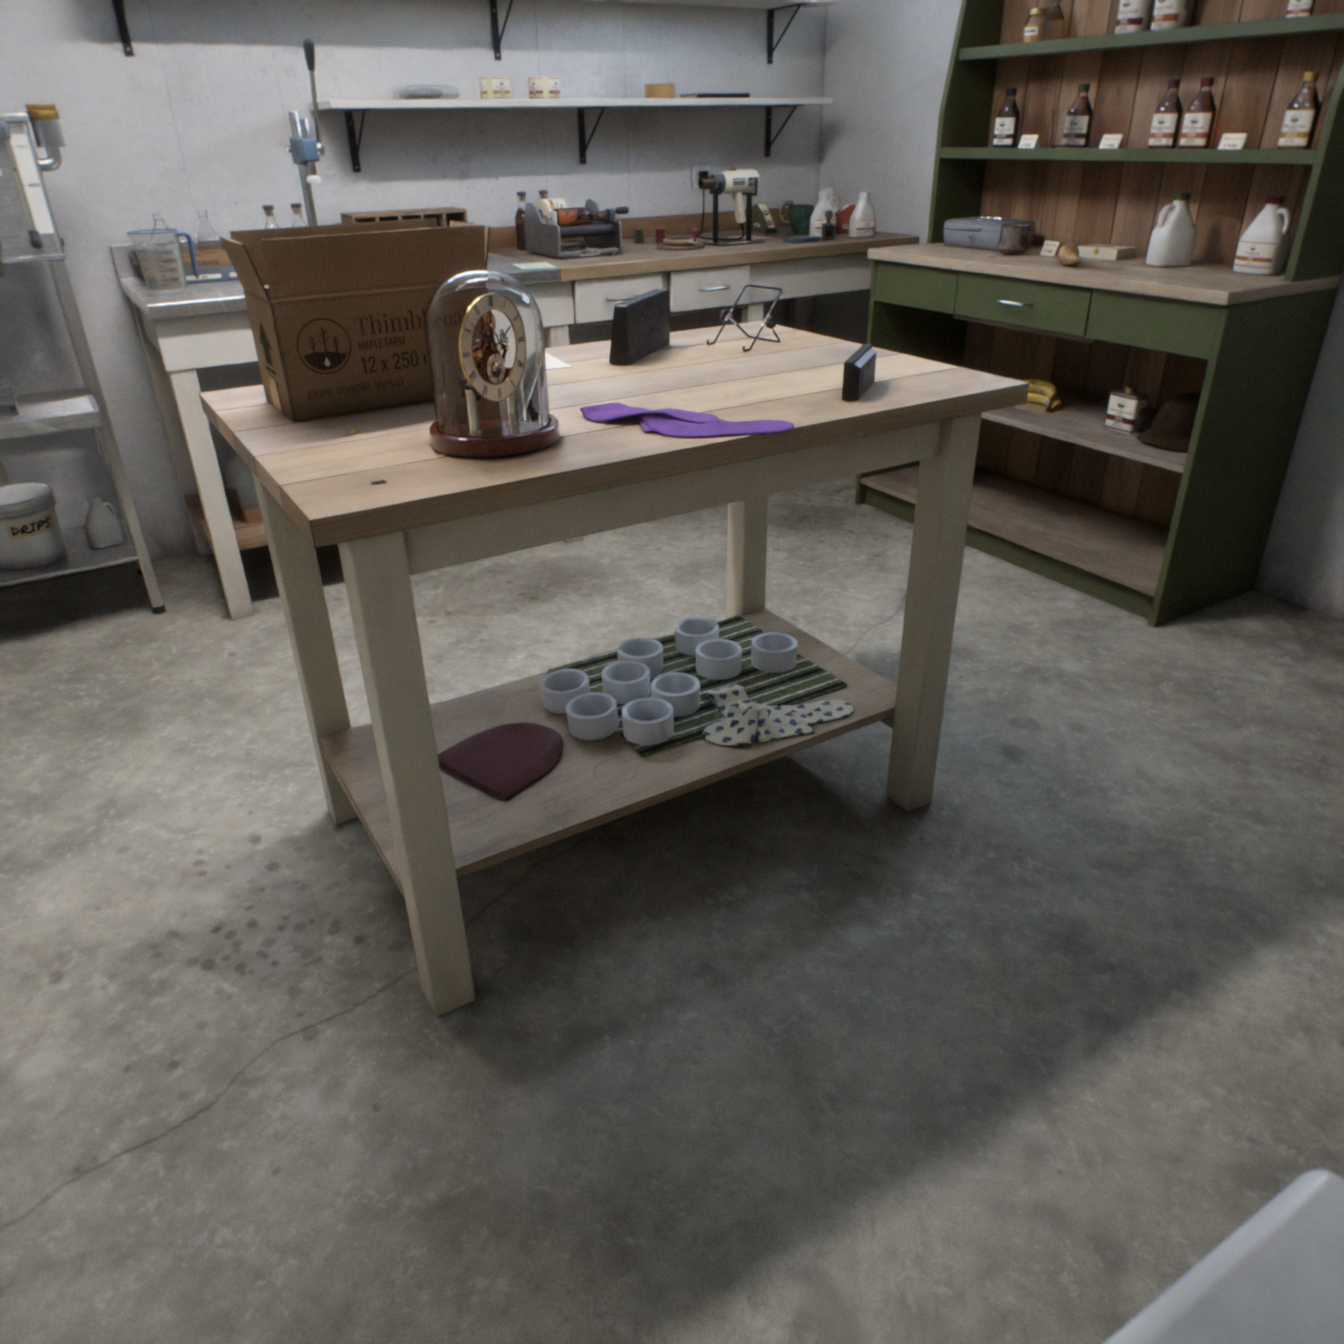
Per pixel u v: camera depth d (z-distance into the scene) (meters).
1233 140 2.589
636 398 1.650
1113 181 3.085
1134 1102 1.473
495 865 1.975
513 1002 1.664
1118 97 3.002
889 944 1.766
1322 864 1.933
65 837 2.080
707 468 1.510
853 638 2.818
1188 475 2.635
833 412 1.546
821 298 4.385
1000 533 3.241
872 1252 1.285
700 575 3.234
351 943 1.792
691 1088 1.509
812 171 4.175
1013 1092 1.492
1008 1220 1.319
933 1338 1.192
